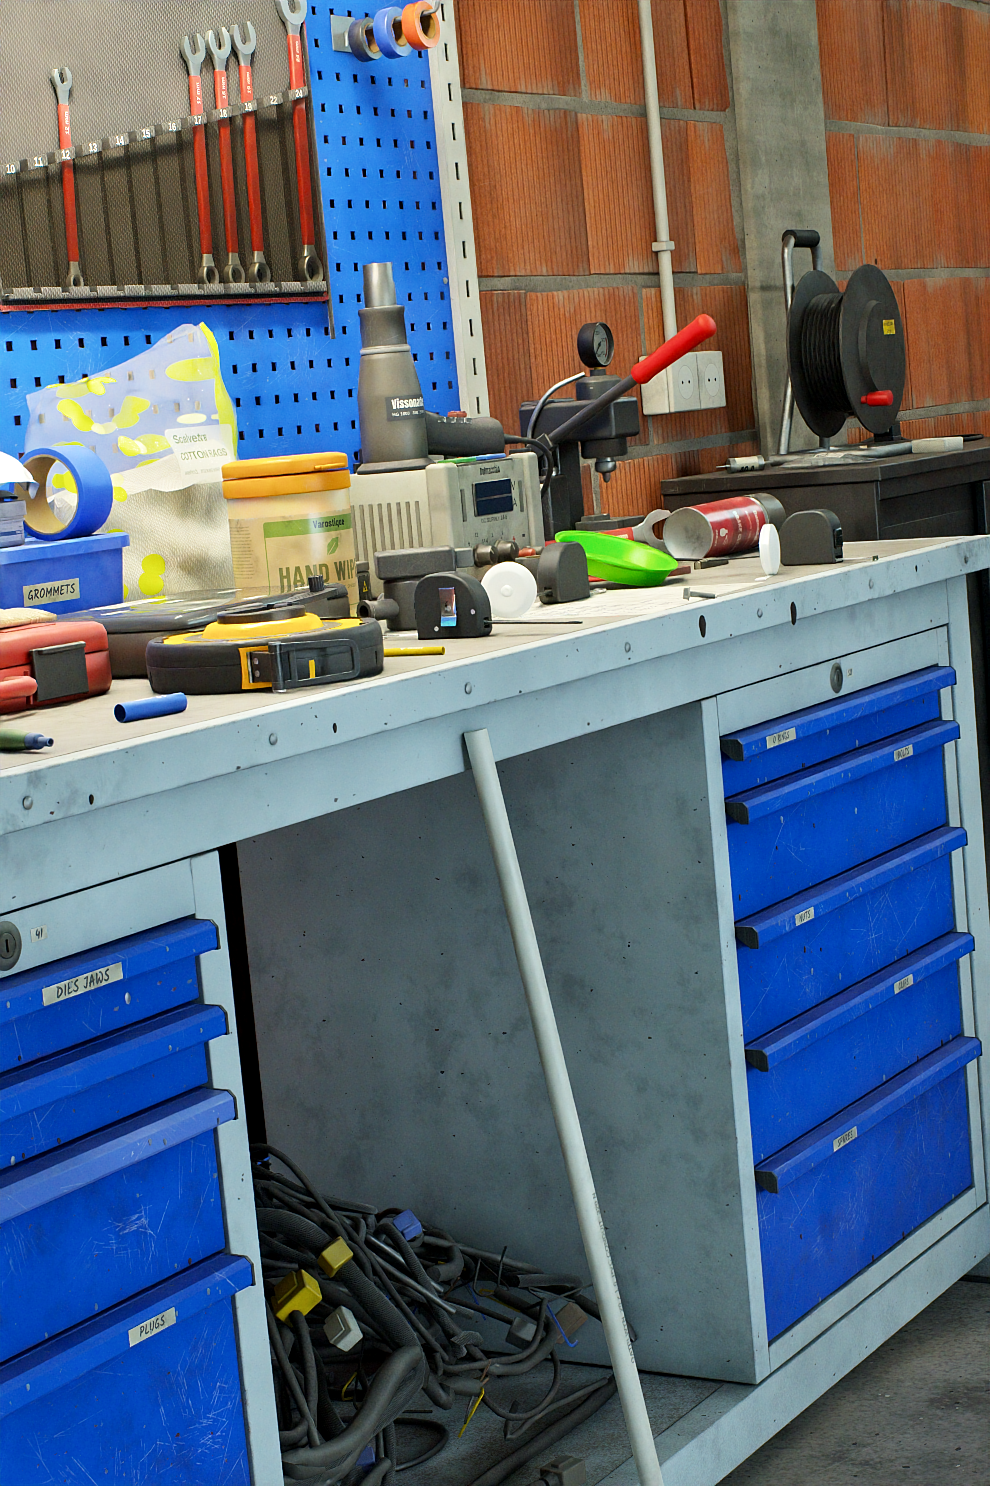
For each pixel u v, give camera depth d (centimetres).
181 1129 193.0
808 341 417.6
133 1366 192.0
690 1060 272.6
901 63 488.8
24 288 280.9
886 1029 303.0
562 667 238.4
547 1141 283.0
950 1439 282.3
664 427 411.4
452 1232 291.1
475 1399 278.1
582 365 390.4
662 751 268.8
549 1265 285.2
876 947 300.9
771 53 439.1
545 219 382.3
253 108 314.1
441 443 306.1
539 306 380.4
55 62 287.1
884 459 407.1
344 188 332.5
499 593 263.6
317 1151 298.9
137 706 203.5
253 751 200.3
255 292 314.4
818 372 417.7
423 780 223.3
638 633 250.1
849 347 412.7
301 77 322.7
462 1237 290.5
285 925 296.4
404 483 297.9
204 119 306.4
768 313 437.2
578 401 336.9
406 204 344.1
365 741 216.3
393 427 299.7
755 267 434.4
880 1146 301.3
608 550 300.2
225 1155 200.8
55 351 287.1
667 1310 278.5
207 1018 195.7
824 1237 288.8
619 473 399.5
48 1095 181.1
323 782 211.4
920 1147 310.7
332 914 292.9
